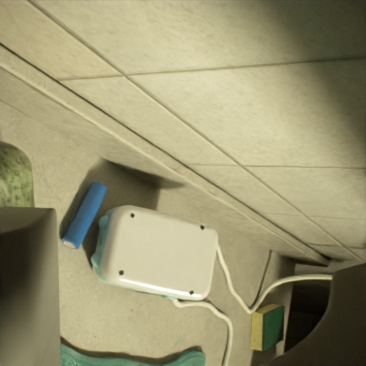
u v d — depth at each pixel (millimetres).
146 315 662
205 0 302
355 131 438
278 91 394
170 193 685
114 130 504
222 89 407
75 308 560
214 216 772
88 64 408
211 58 364
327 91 380
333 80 363
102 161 585
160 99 447
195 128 497
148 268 559
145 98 450
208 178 650
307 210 712
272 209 742
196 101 437
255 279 915
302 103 406
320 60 341
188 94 427
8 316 105
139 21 336
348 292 84
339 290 85
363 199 618
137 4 318
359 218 703
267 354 968
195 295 580
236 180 637
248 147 520
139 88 433
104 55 389
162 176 613
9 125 482
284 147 502
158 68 393
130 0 315
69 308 553
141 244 558
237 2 298
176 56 370
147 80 416
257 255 917
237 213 726
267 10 300
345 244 881
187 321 741
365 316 76
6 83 428
